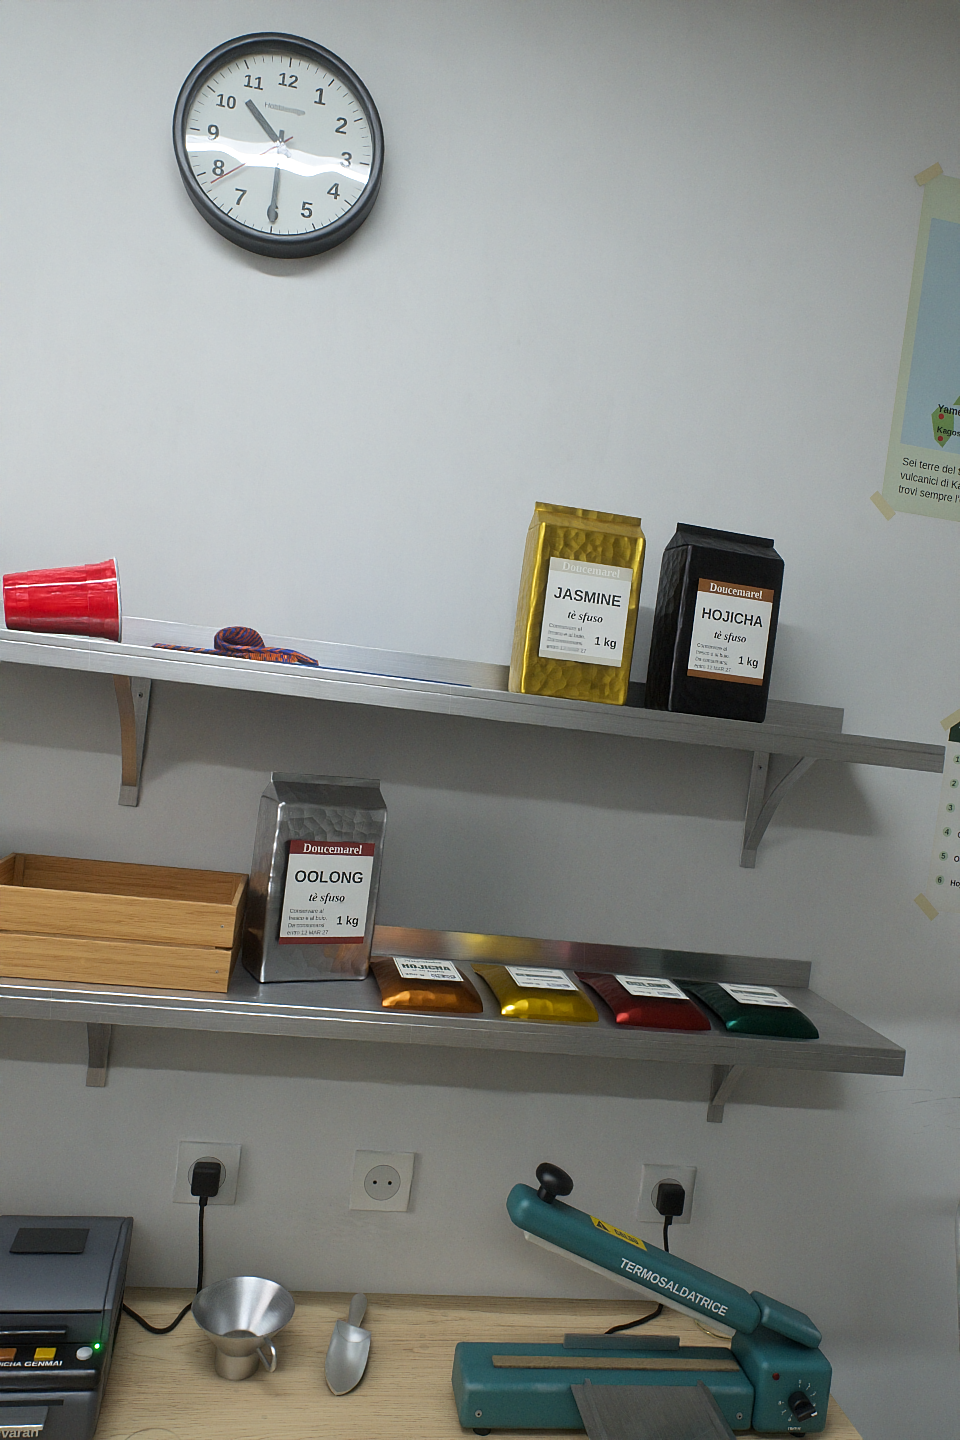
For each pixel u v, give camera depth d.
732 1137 1.508
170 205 1.335
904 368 1.503
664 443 1.452
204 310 1.347
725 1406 1.218
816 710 1.497
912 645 1.523
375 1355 1.295
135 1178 1.376
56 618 1.097
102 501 1.336
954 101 1.500
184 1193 1.378
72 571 1.107
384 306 1.383
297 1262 1.415
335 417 1.379
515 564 1.425
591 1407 1.144
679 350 1.450
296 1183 1.410
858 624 1.508
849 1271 1.546
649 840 1.471
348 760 1.399
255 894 1.230
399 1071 1.427
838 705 1.508
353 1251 1.426
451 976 1.223
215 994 1.146
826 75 1.468
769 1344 1.260
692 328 1.451
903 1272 1.561
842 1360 1.550
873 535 1.507
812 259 1.475
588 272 1.425
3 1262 1.146
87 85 1.314
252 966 1.223
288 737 1.385
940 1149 1.562
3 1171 1.349
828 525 1.495
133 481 1.341
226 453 1.358
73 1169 1.363
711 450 1.463
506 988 1.230
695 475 1.460
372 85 1.369
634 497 1.448
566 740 1.446
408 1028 1.161
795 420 1.481
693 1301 1.219
